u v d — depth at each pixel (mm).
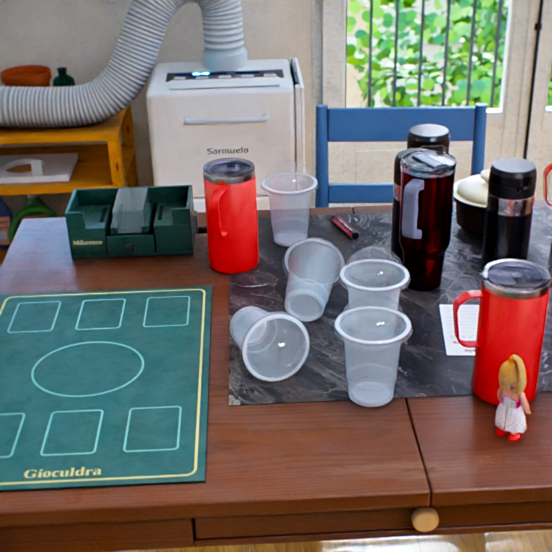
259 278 1593
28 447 1201
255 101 2711
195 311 1496
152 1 2730
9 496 1124
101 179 2928
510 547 2075
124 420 1247
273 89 2702
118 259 1669
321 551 2076
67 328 1458
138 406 1274
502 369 1157
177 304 1517
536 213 1802
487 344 1229
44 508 1105
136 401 1284
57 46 3074
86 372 1349
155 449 1192
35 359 1382
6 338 1435
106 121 2910
